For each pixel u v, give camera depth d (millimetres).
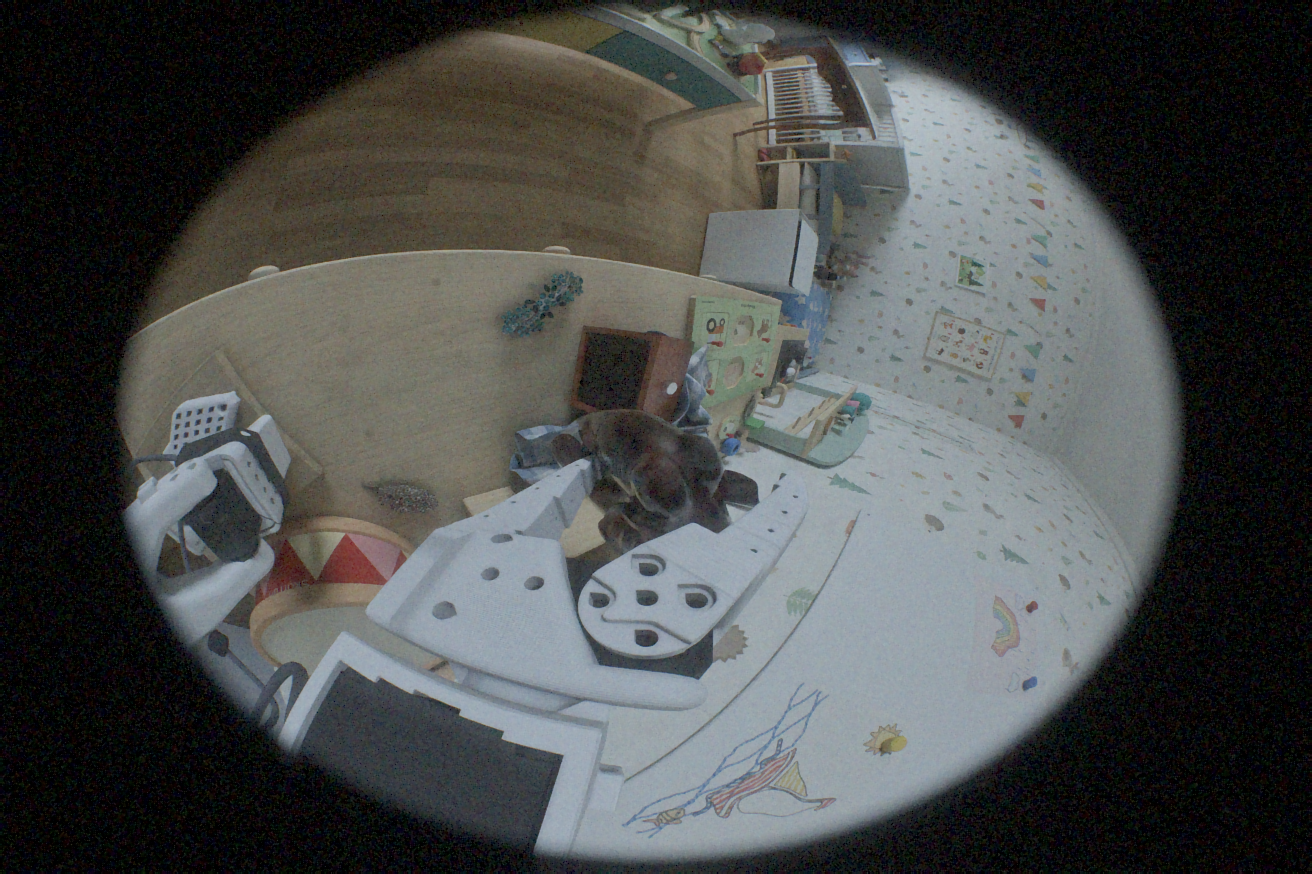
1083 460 530
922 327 1447
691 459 90
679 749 130
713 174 931
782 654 245
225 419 63
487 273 183
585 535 246
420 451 212
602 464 108
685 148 747
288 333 96
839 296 1774
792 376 1260
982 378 1247
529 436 256
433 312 171
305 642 71
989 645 151
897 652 210
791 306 1382
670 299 335
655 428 95
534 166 514
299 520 133
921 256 1199
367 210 320
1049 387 844
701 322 384
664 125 553
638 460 89
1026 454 909
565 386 295
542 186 581
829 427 731
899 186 934
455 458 240
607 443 98
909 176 841
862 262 1448
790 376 1175
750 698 190
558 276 216
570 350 278
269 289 69
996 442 1032
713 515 95
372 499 190
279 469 84
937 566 344
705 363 435
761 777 80
